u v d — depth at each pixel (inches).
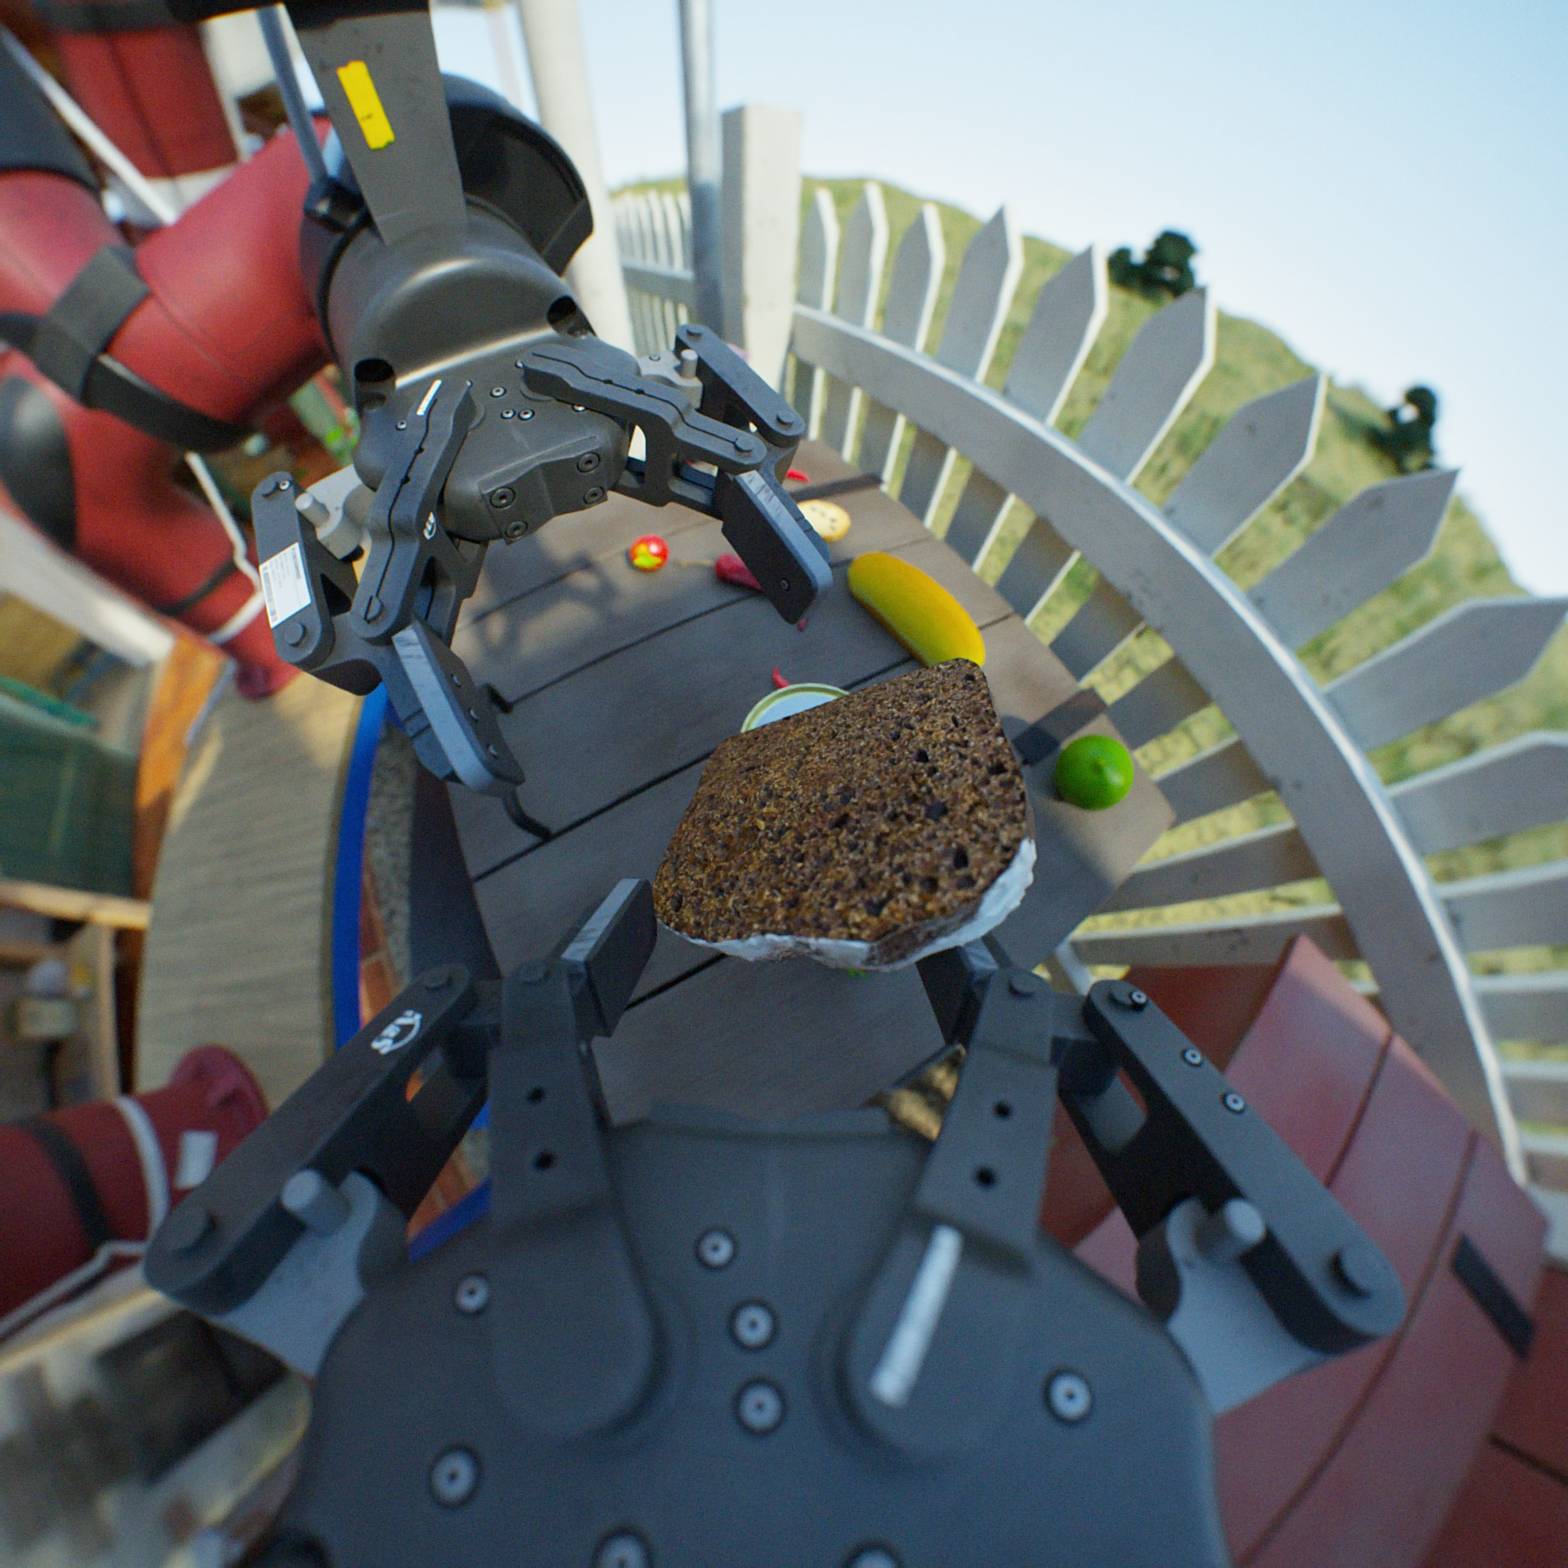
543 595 13.55
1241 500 7.94
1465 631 4.02
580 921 3.53
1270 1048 5.96
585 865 10.23
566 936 3.29
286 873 10.07
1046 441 11.30
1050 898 10.66
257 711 12.31
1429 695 5.26
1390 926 6.72
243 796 10.83
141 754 34.25
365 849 34.71
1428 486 3.62
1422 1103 3.72
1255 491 7.45
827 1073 8.78
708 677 12.52
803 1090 8.60
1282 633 8.63
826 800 4.20
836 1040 9.09
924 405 14.51
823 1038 9.09
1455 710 4.72
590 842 10.46
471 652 12.48
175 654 42.54
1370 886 7.22
